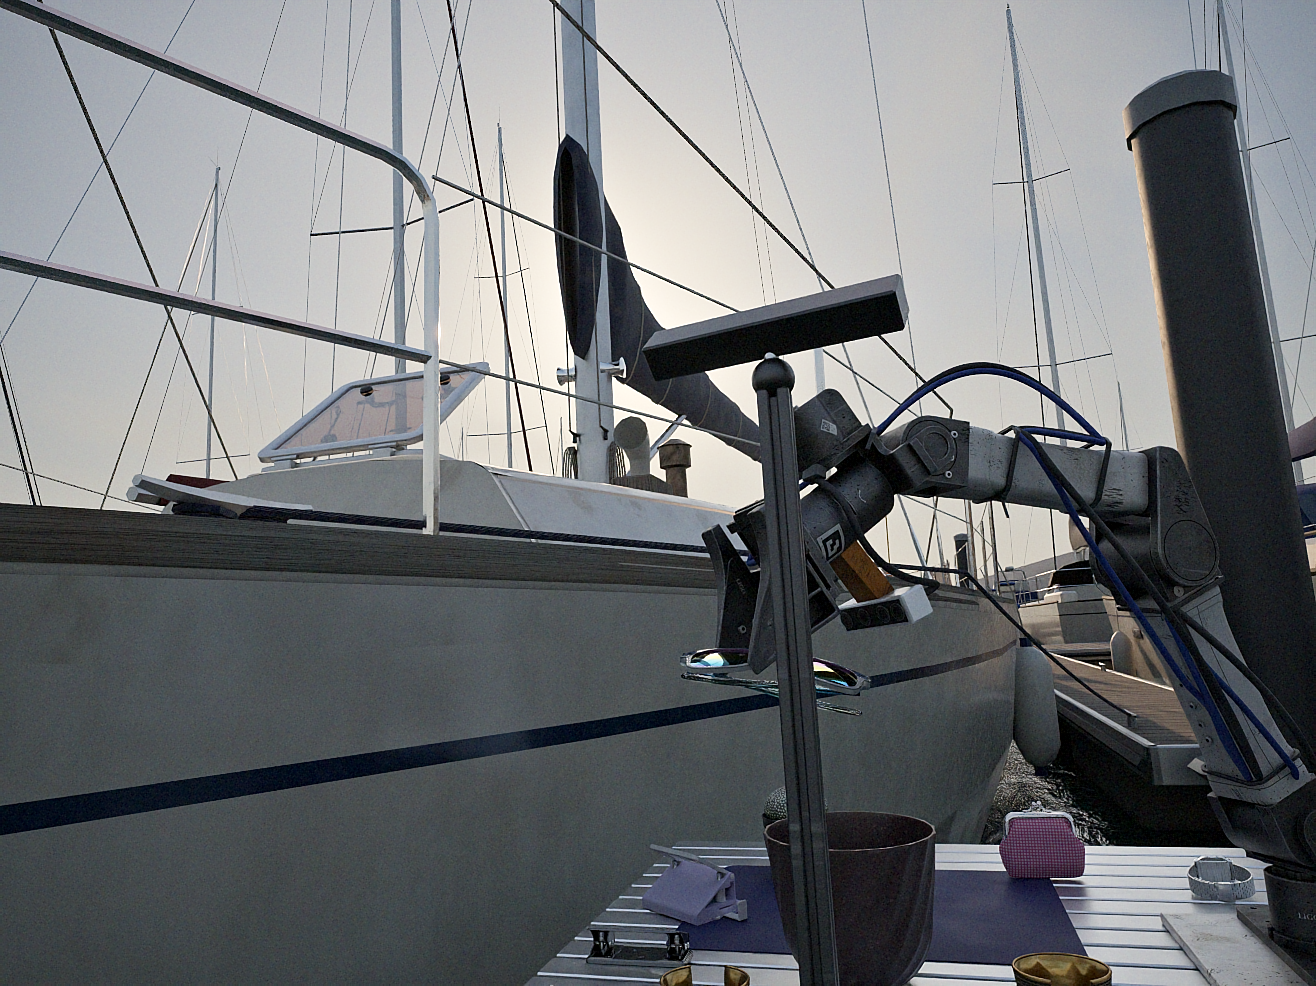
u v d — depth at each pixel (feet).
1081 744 20.033
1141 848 3.864
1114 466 2.567
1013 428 2.513
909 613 2.271
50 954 3.147
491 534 4.855
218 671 3.430
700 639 5.427
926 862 2.523
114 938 3.285
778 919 3.187
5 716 2.981
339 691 3.781
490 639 4.295
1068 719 19.399
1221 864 3.280
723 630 2.291
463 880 4.343
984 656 10.273
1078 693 21.713
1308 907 2.495
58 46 8.510
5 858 3.022
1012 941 2.850
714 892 3.240
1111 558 2.672
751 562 2.528
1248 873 3.202
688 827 5.585
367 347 4.197
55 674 3.066
